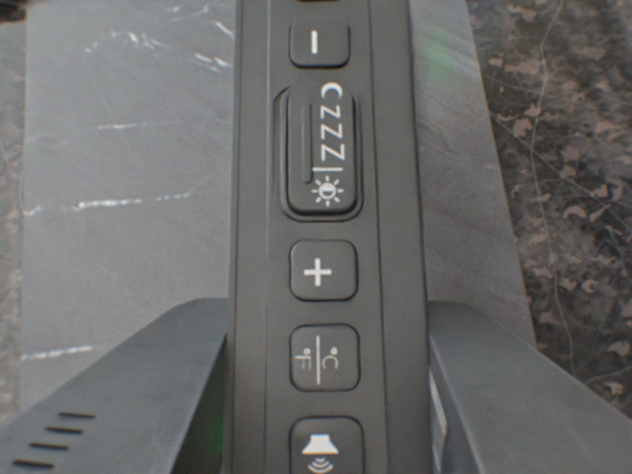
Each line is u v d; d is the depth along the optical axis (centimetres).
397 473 9.0
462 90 18.4
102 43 18.7
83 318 16.4
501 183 17.6
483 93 18.4
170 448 6.7
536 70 19.0
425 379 9.4
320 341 9.4
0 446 6.7
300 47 10.8
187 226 17.2
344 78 10.7
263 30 11.0
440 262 17.0
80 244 17.0
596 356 16.6
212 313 10.4
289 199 9.8
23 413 7.4
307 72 10.7
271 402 9.2
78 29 18.8
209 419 8.4
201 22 19.0
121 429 7.0
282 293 9.7
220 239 17.1
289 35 11.2
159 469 6.3
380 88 10.7
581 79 18.9
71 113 18.1
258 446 9.1
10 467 6.4
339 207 9.8
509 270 16.9
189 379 8.2
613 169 18.1
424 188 17.5
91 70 18.5
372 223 10.0
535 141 18.3
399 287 9.8
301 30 10.8
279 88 10.6
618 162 18.2
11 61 18.9
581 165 18.1
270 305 9.6
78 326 16.4
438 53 18.7
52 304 16.5
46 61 18.5
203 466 8.0
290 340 9.8
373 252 9.9
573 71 19.0
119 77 18.4
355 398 9.2
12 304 16.8
